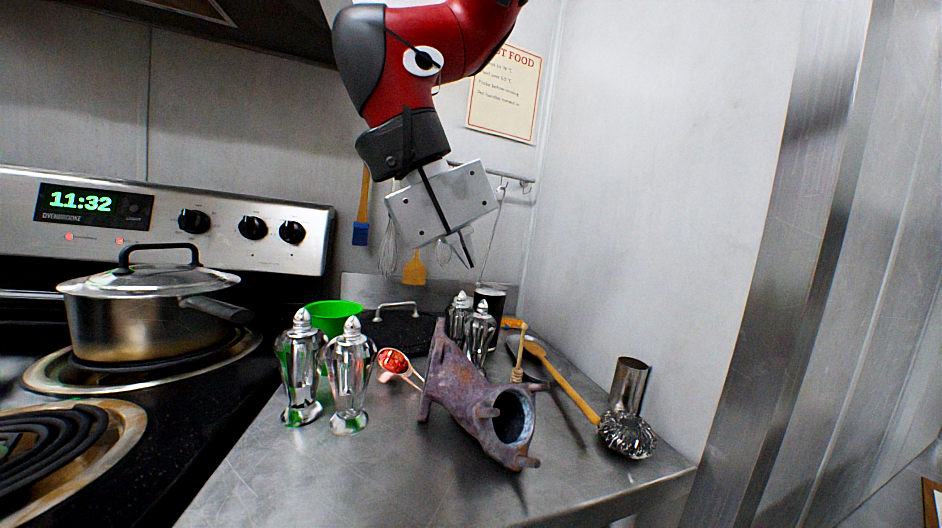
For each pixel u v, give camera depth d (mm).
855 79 215
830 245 239
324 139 627
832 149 228
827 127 232
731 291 306
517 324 726
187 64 515
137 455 215
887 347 373
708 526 295
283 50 550
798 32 255
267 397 359
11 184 403
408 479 245
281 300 570
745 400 279
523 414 314
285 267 557
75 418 224
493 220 805
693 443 327
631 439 303
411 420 326
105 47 466
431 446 290
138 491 188
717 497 291
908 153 285
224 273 446
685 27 382
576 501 244
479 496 238
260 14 443
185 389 305
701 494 308
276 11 434
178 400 286
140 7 439
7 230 400
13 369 280
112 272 312
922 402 443
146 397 281
